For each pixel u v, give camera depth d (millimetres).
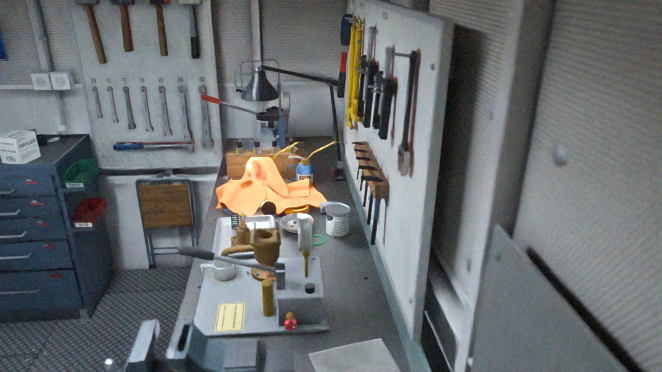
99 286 2789
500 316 709
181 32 2510
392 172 1242
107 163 2747
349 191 2149
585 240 575
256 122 2851
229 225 1843
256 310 1376
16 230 2396
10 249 2434
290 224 1837
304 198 2045
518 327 655
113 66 2541
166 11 2462
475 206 901
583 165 574
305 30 2644
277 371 1062
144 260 3138
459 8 949
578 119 581
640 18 477
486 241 767
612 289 530
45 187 2324
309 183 2163
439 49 841
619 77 509
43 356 2440
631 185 496
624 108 503
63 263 2497
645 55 472
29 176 2297
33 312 2651
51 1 2454
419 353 1110
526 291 630
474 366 815
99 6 2420
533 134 686
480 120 866
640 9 476
